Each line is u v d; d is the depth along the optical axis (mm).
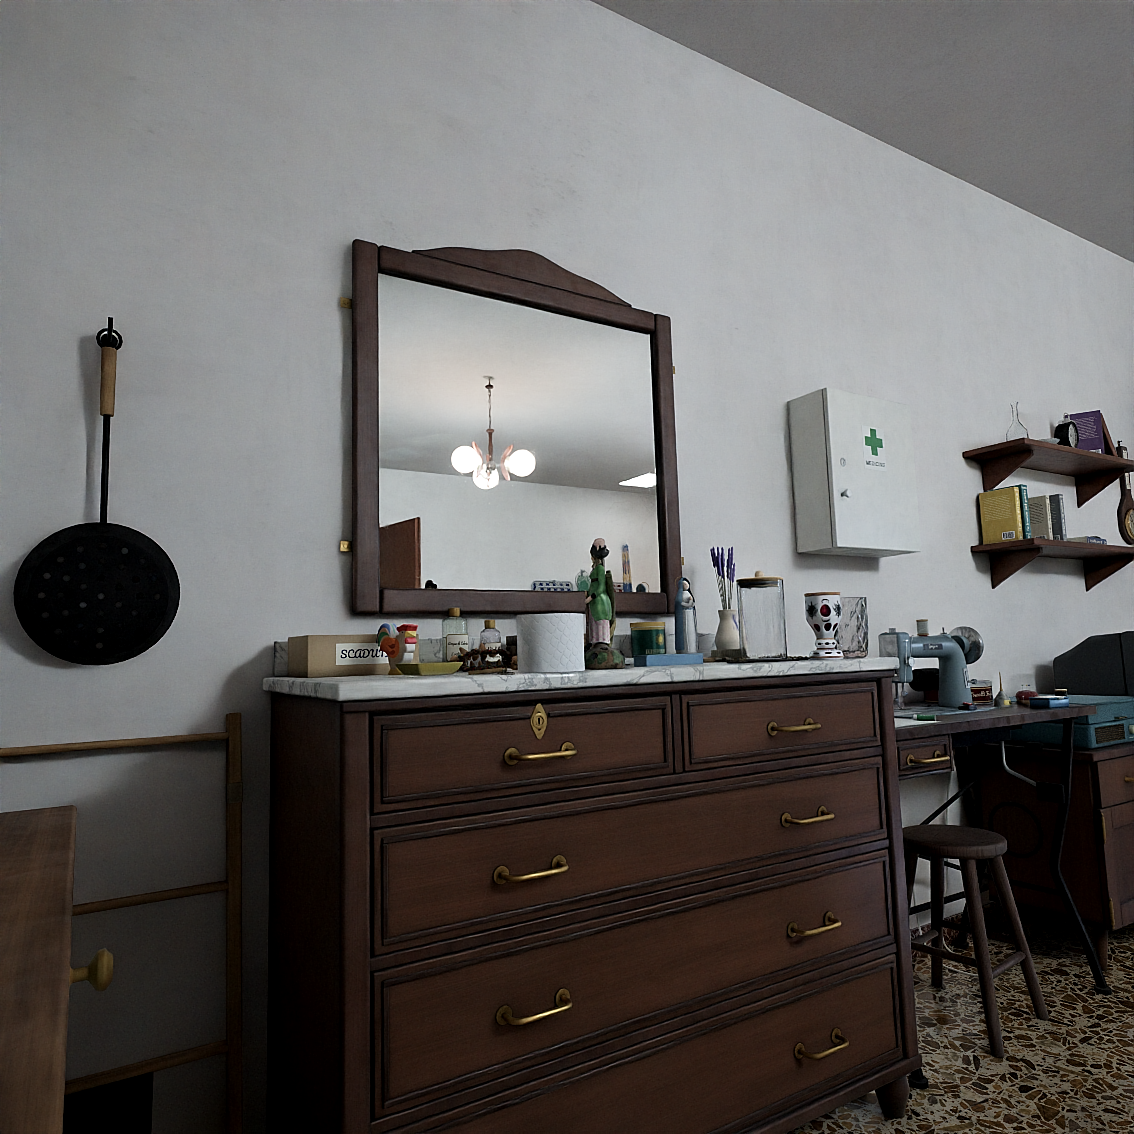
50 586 1288
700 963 1346
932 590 2635
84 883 1327
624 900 1282
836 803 1560
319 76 1699
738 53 2330
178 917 1393
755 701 1476
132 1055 1336
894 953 1611
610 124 2115
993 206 3106
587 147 2065
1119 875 2251
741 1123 1350
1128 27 2273
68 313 1404
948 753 1850
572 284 1951
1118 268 3626
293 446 1586
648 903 1305
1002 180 3016
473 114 1893
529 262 1891
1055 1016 1985
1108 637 2636
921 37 2288
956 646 2225
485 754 1180
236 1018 1342
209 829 1434
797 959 1462
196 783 1431
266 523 1543
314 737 1207
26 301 1373
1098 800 2238
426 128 1822
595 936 1245
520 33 1991
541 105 2001
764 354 2332
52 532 1357
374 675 1421
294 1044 1255
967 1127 1544
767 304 2362
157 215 1499
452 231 1828
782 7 2166
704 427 2175
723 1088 1343
